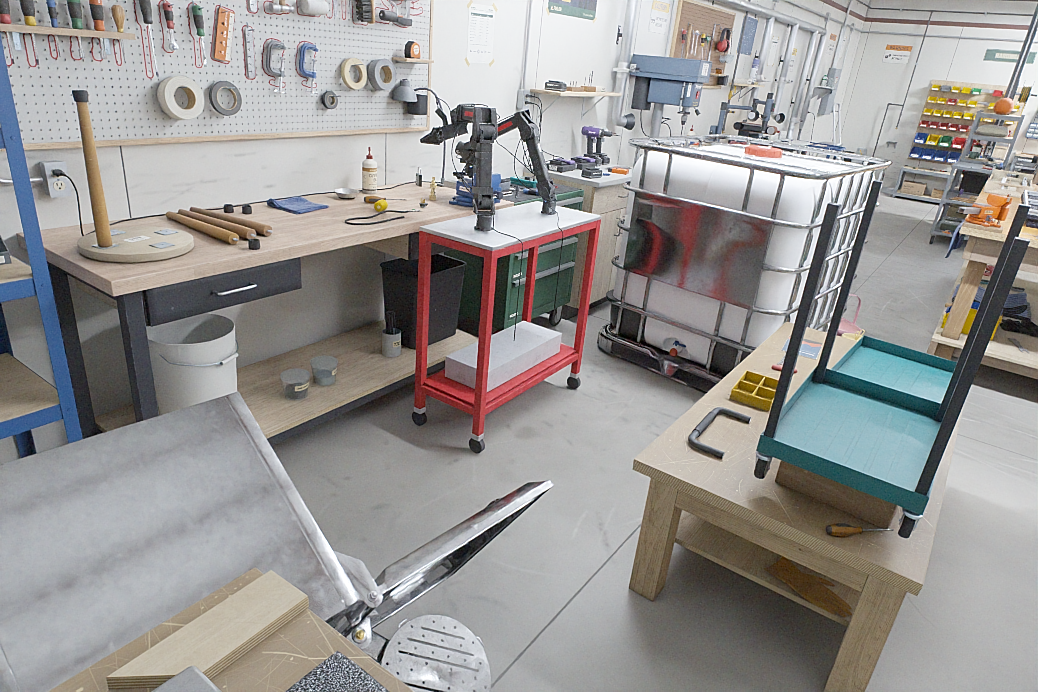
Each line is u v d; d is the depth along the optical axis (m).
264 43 2.539
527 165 4.217
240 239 2.237
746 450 2.053
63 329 2.223
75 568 1.046
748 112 7.049
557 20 4.014
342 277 3.250
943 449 1.522
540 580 2.164
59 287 2.175
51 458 1.124
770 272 3.139
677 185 3.340
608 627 2.010
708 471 1.927
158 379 2.308
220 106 2.436
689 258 3.354
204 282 2.055
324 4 2.626
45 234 2.101
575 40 4.227
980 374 4.095
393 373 2.973
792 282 3.176
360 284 3.361
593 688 1.811
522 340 3.136
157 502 1.163
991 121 9.532
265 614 0.772
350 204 2.839
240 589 0.826
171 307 1.993
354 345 3.206
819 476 1.819
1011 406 3.709
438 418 3.042
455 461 2.740
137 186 2.348
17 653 0.951
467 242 2.498
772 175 3.083
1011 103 7.569
